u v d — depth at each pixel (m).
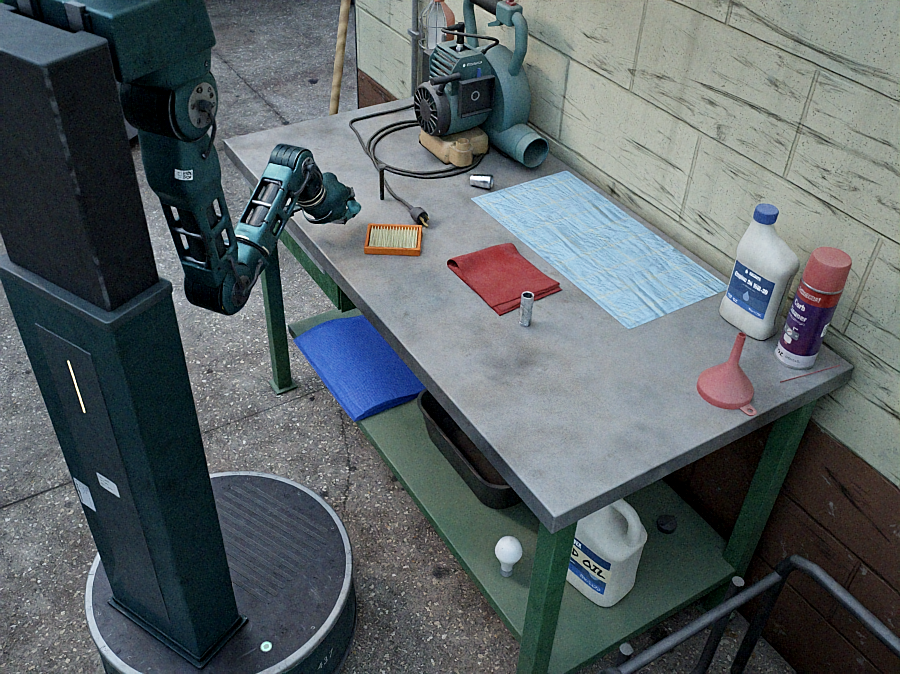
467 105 1.937
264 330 2.760
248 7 4.958
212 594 1.565
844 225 1.452
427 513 1.976
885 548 1.594
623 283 1.679
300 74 4.273
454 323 1.570
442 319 1.577
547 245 1.772
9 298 1.234
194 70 1.140
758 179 1.577
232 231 1.378
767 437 1.765
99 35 0.991
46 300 1.171
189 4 1.049
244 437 2.403
